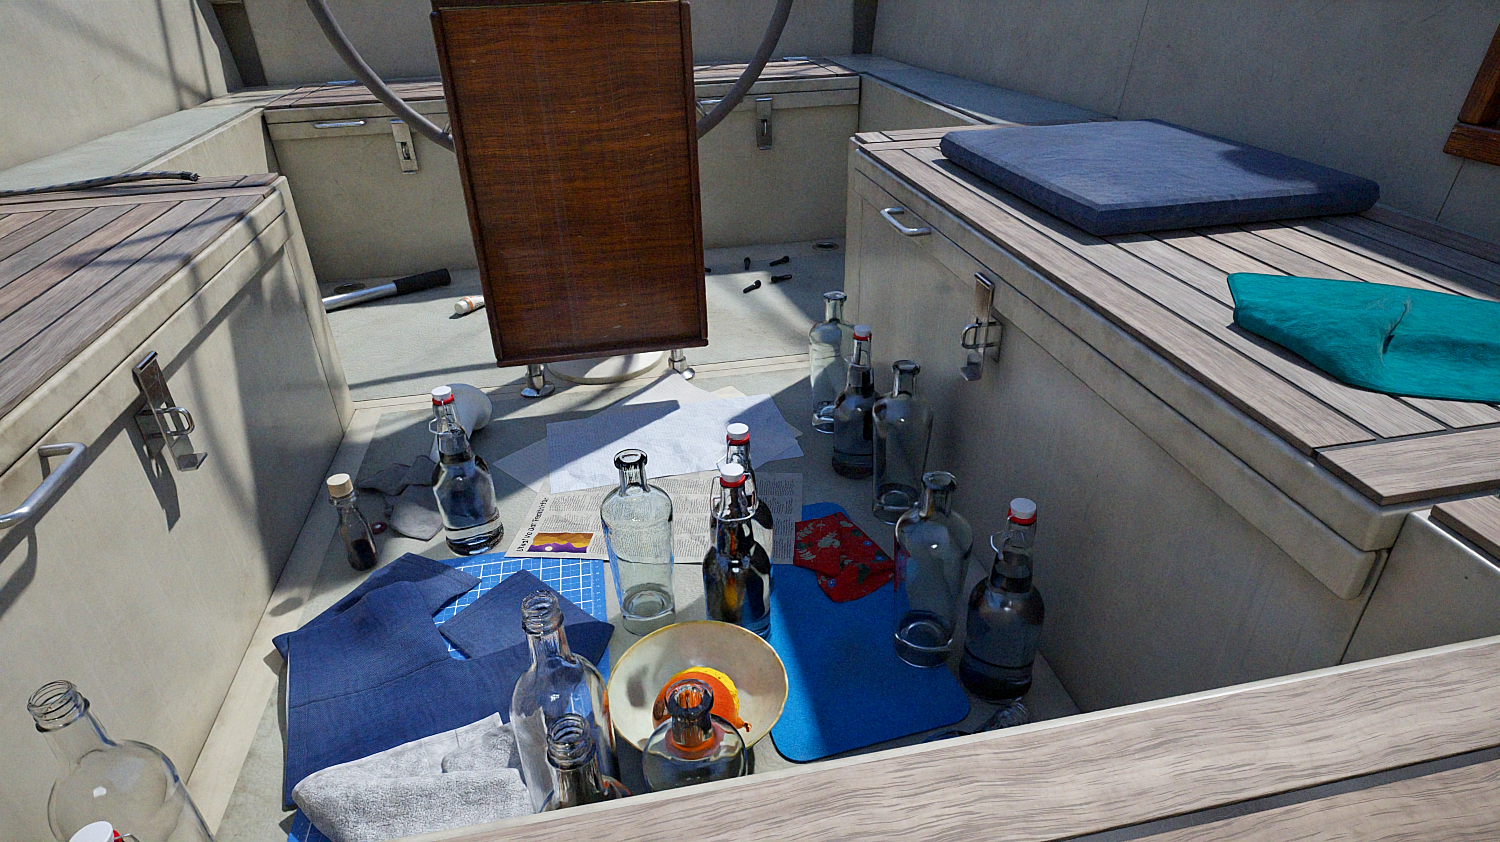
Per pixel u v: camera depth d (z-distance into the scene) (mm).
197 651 871
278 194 1199
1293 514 535
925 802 314
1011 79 1787
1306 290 744
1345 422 547
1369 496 485
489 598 1033
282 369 1185
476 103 1217
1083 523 823
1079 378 768
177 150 1487
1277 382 598
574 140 1268
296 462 1196
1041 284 814
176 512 863
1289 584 569
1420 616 474
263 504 1071
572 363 1579
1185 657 689
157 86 1799
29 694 627
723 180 2146
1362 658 517
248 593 1001
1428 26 943
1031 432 907
